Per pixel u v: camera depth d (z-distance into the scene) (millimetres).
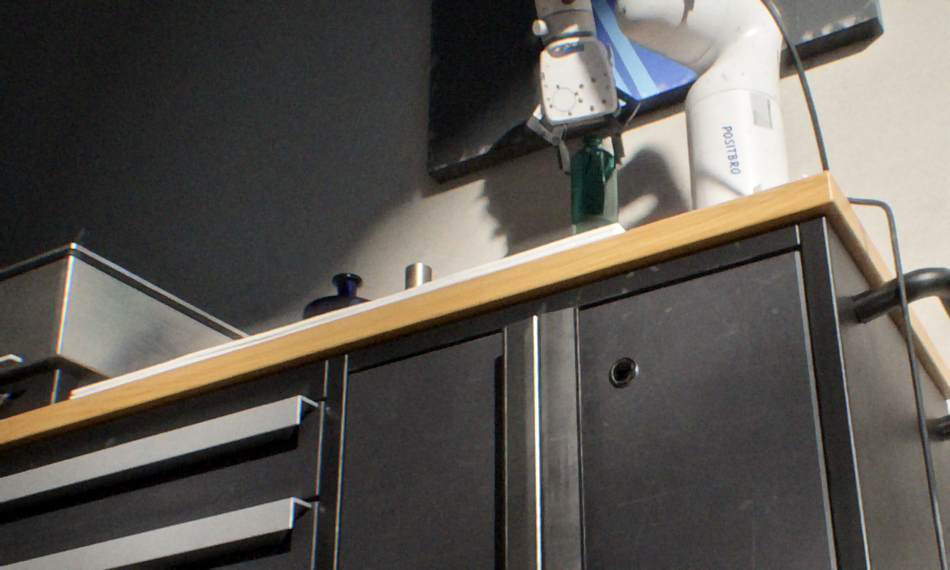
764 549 881
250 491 1129
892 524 938
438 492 1031
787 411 911
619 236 1025
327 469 1096
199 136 2208
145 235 2177
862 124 1584
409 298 1108
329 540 1066
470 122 1855
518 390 995
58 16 2574
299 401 1105
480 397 1047
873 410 965
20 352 1362
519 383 997
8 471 1297
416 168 1927
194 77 2279
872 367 999
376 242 1909
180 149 2220
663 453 946
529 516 946
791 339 931
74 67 2476
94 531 1204
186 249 2112
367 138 2003
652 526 928
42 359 1344
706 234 986
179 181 2188
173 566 1139
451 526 1012
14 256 2336
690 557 905
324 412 1126
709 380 951
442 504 1025
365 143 2001
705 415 942
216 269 2058
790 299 944
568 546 923
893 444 1011
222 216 2100
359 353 1129
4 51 2623
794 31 1639
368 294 1876
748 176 1060
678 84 1698
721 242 993
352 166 1996
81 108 2412
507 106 1832
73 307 1360
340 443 1100
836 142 1592
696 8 1110
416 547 1021
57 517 1236
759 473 904
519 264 1064
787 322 938
